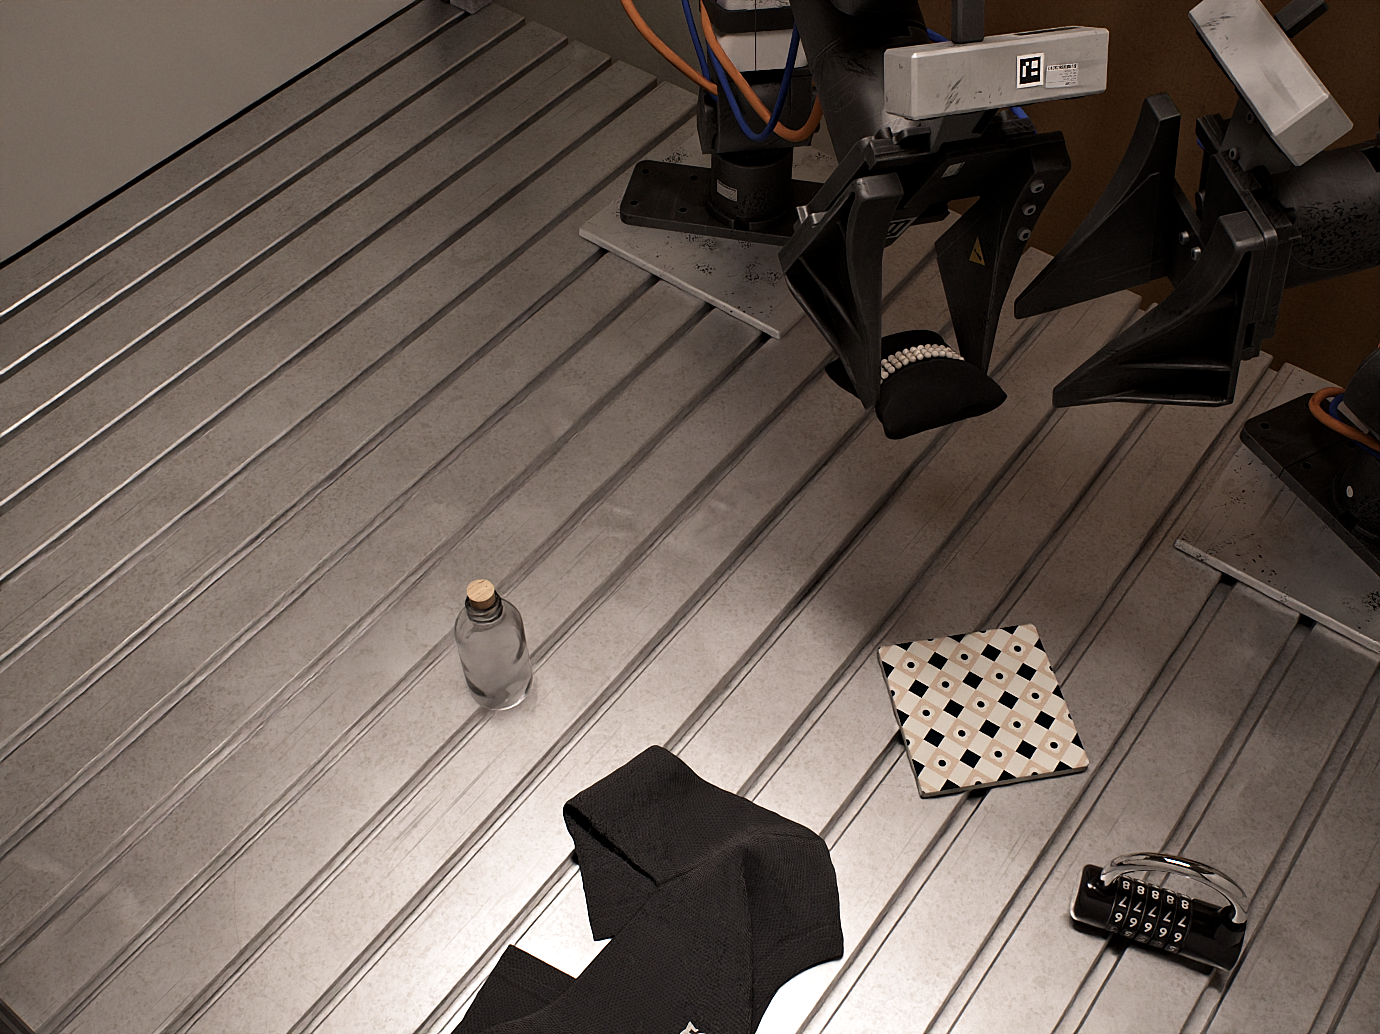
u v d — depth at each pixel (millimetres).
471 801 785
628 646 849
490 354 1005
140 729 823
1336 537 885
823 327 662
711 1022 691
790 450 946
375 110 1187
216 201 1114
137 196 1118
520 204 1108
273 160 1146
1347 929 735
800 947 727
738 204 1044
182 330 1022
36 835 774
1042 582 876
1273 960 725
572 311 1032
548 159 1145
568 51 1239
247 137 1165
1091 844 766
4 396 983
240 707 824
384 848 768
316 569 889
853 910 744
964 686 819
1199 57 1339
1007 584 875
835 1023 707
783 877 733
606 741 808
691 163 1125
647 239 1068
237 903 749
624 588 875
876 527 904
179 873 760
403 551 895
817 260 645
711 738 809
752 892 738
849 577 879
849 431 963
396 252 1074
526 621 861
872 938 746
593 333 1029
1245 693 825
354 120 1178
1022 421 960
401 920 750
